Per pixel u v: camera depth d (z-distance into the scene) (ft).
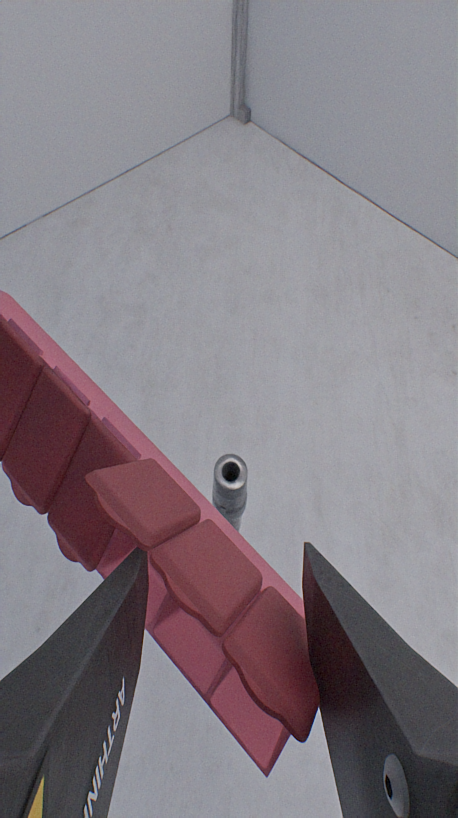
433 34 2.176
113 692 0.317
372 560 1.631
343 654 0.304
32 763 0.219
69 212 2.558
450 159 2.326
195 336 2.134
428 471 1.821
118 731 0.331
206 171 2.815
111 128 2.594
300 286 2.333
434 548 1.663
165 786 1.289
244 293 2.292
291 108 2.868
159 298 2.251
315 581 0.352
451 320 2.247
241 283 2.328
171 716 1.371
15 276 2.285
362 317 2.237
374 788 0.268
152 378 2.001
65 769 0.253
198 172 2.807
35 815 0.223
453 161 2.320
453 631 1.524
